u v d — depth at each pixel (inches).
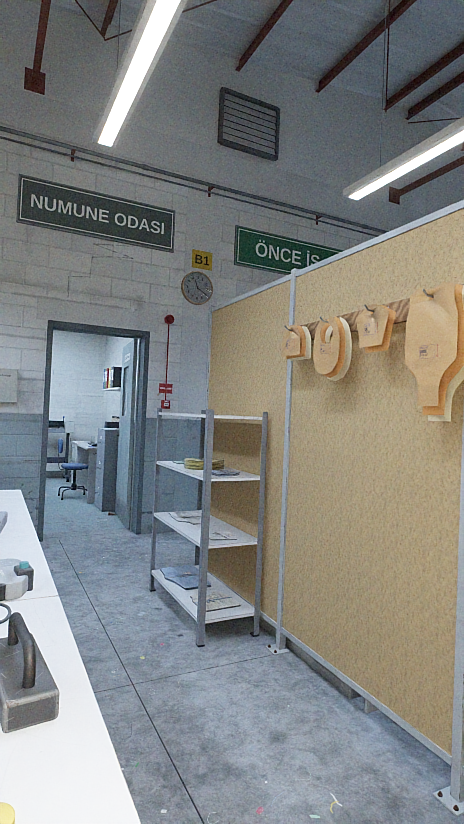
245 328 126.70
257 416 118.89
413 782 68.30
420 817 62.30
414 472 74.53
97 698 84.90
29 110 179.63
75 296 187.33
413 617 73.41
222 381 137.77
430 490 71.69
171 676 93.16
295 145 231.98
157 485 138.20
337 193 242.88
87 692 28.39
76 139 187.08
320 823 60.73
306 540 98.56
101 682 89.91
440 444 70.49
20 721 24.75
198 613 105.54
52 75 183.38
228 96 214.66
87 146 188.93
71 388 352.83
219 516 135.44
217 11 189.90
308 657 99.66
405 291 77.86
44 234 182.27
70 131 186.09
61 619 37.99
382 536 79.87
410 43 214.62
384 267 82.33
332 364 85.96
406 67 232.12
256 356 120.73
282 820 60.94
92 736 24.61
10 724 24.50
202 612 105.25
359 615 83.84
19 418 178.59
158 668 95.65
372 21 200.11
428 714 70.18
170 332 204.41
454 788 65.38
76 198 186.50
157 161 201.45
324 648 91.87
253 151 219.15
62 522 212.97
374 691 79.87
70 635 35.39
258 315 120.79
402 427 77.11
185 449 207.40
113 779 21.81
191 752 72.42
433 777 69.42
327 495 93.19
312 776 68.62
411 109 262.21
